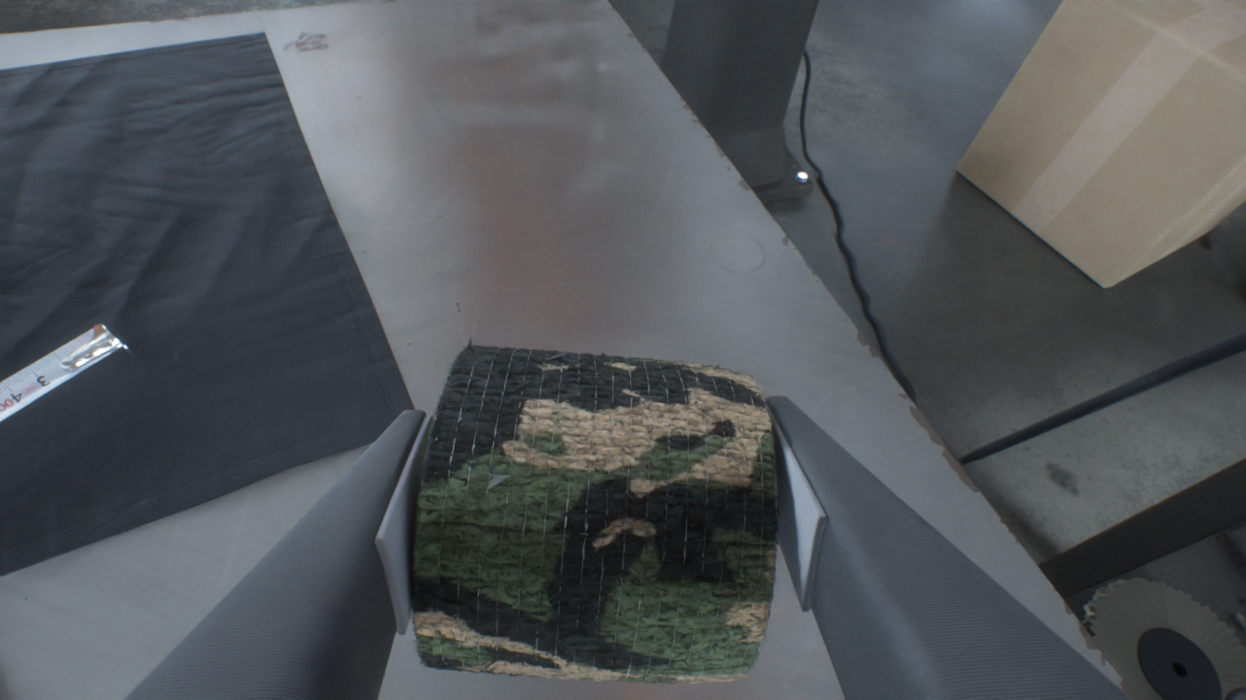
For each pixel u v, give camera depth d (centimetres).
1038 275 163.4
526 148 41.4
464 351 10.7
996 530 29.1
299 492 26.8
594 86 46.3
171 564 24.7
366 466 9.2
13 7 184.1
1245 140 128.8
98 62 41.7
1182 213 142.1
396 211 36.9
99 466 26.4
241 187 36.5
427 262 34.9
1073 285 162.6
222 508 26.1
